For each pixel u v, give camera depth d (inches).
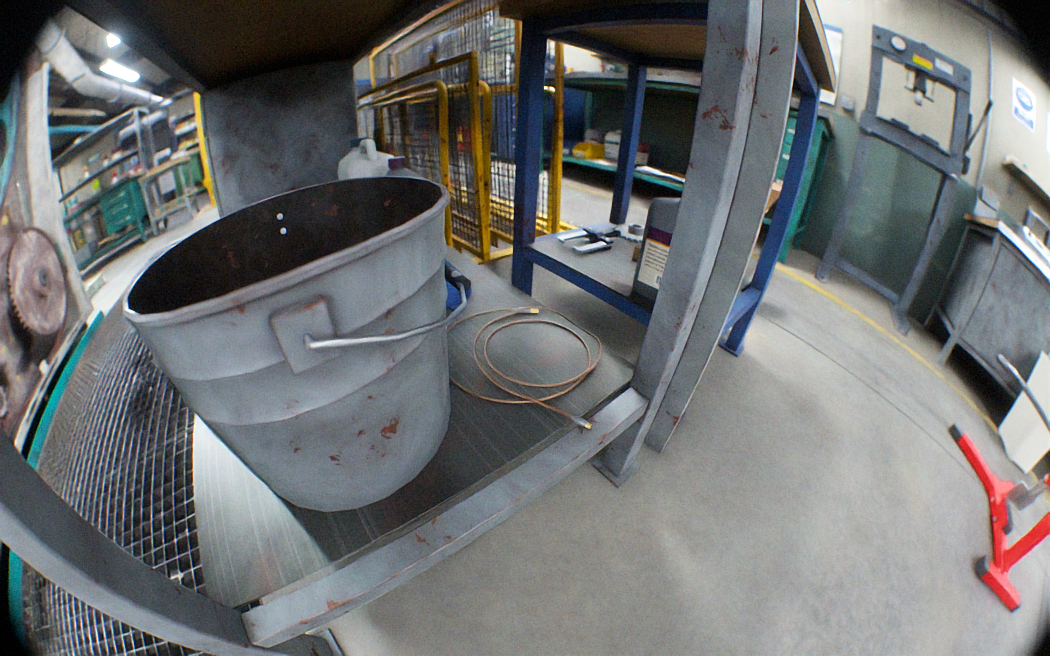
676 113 84.66
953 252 35.20
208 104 20.63
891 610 9.82
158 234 85.64
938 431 22.41
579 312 37.28
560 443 14.24
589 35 22.41
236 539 8.65
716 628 13.05
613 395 27.58
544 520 18.99
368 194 13.32
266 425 6.90
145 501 13.99
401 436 10.41
